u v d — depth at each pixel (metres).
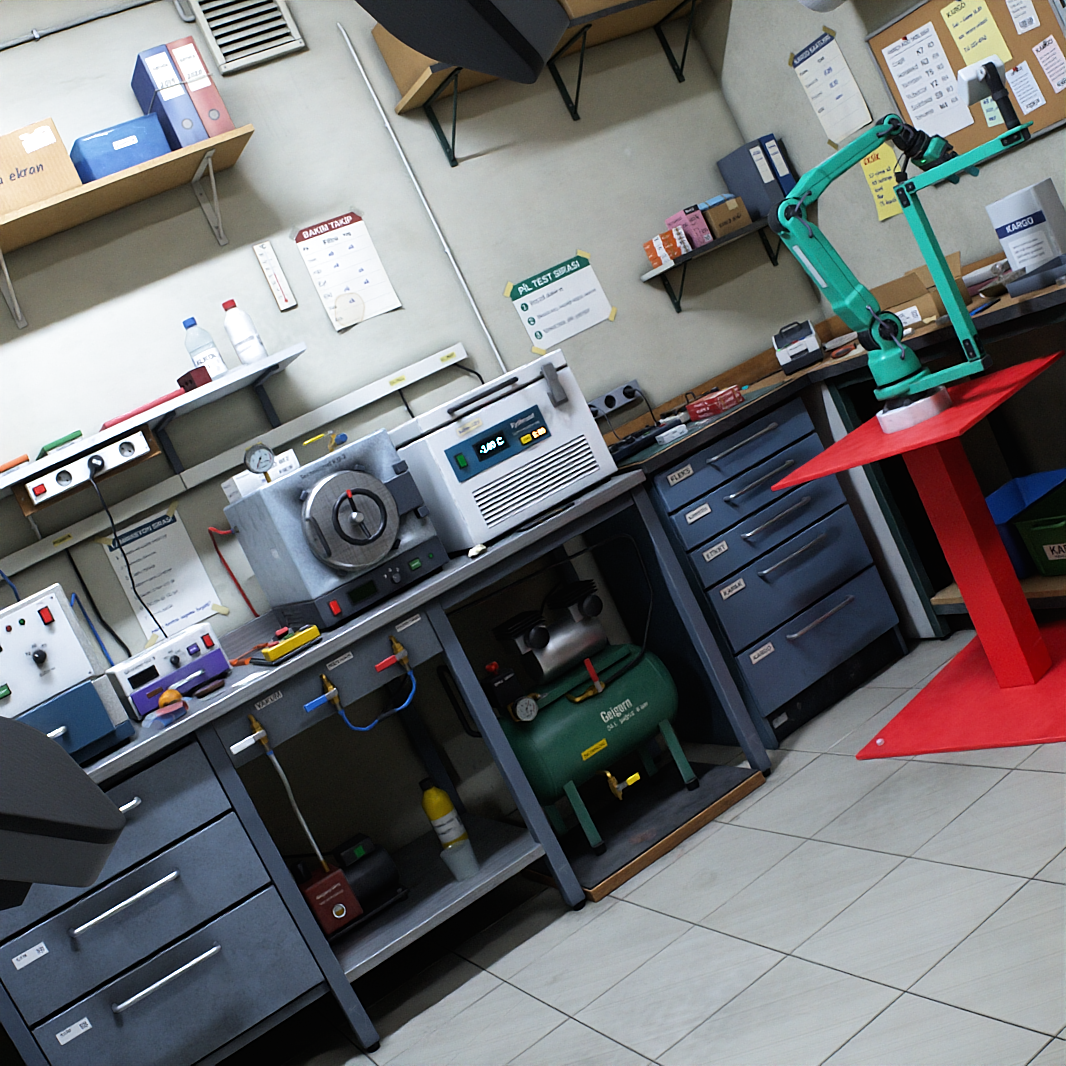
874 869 2.547
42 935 2.512
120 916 2.582
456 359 3.678
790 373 3.733
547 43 0.123
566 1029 2.502
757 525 3.471
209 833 2.679
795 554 3.468
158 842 2.632
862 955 2.258
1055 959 1.965
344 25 3.661
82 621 3.202
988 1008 1.930
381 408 3.603
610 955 2.730
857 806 2.869
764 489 3.492
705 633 3.251
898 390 2.925
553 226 3.894
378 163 3.668
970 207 3.590
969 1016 1.935
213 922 2.663
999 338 2.984
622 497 3.191
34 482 2.959
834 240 4.107
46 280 3.239
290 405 3.491
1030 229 3.199
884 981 2.144
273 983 2.703
